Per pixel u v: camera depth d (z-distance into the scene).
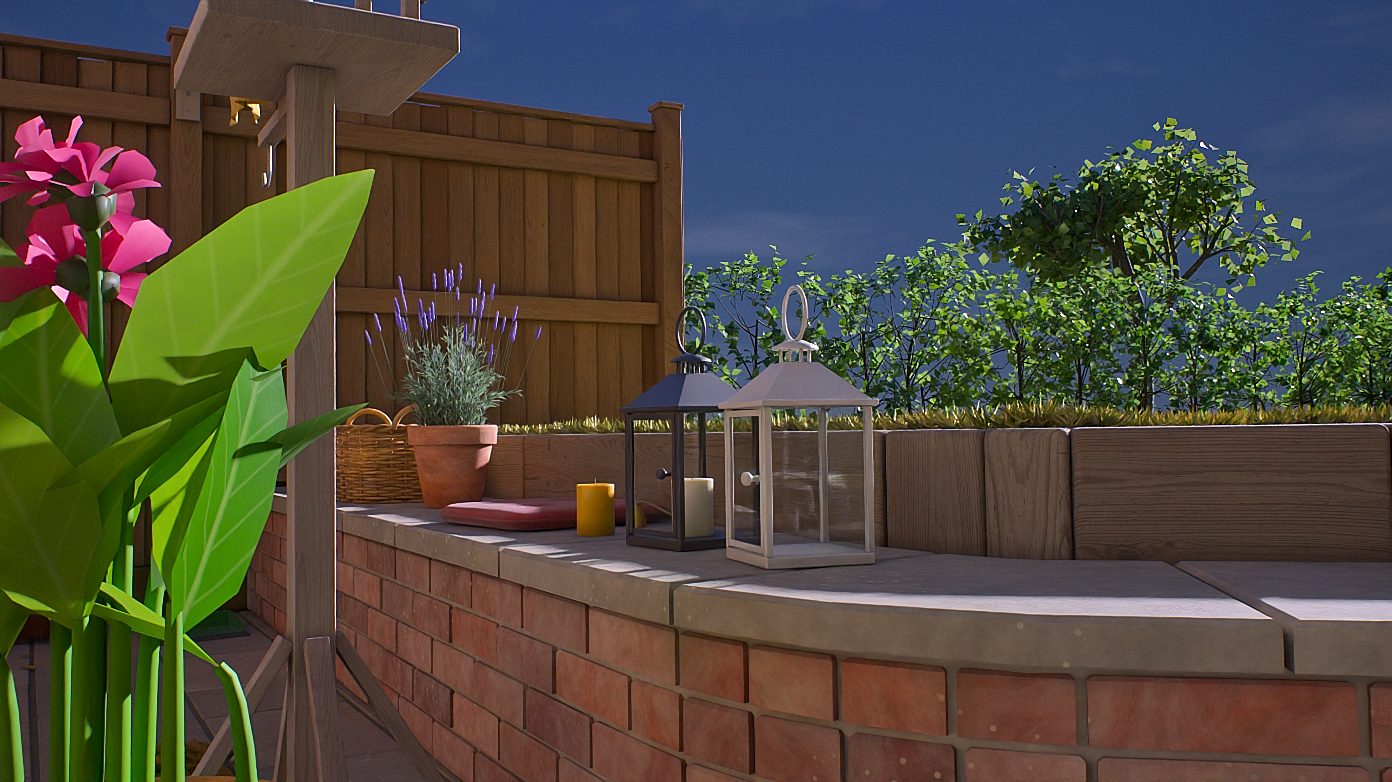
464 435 2.514
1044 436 1.420
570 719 1.484
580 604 1.465
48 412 0.705
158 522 0.734
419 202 4.170
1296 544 1.352
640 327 4.611
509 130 4.366
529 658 1.605
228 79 1.563
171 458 0.743
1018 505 1.433
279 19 1.353
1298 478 1.355
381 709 1.534
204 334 0.725
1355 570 1.257
